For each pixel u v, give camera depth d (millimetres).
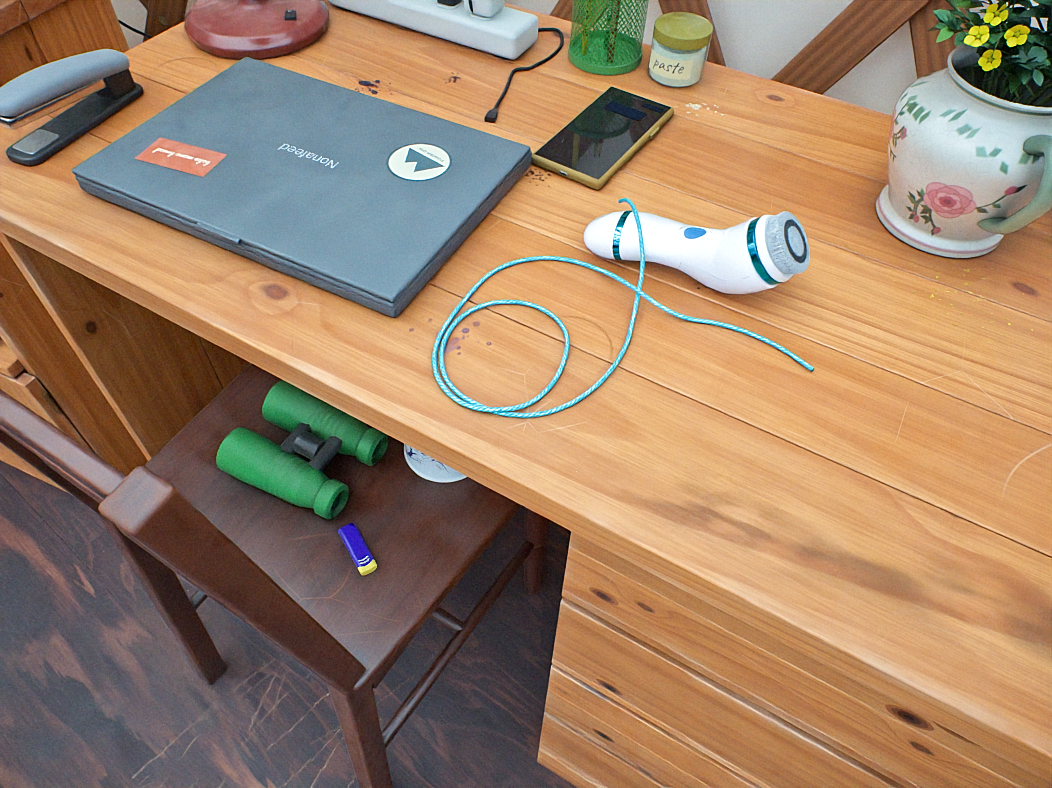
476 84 788
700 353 556
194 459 867
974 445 509
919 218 619
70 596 1227
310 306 578
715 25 918
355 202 620
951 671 413
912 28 799
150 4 1169
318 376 534
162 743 1091
